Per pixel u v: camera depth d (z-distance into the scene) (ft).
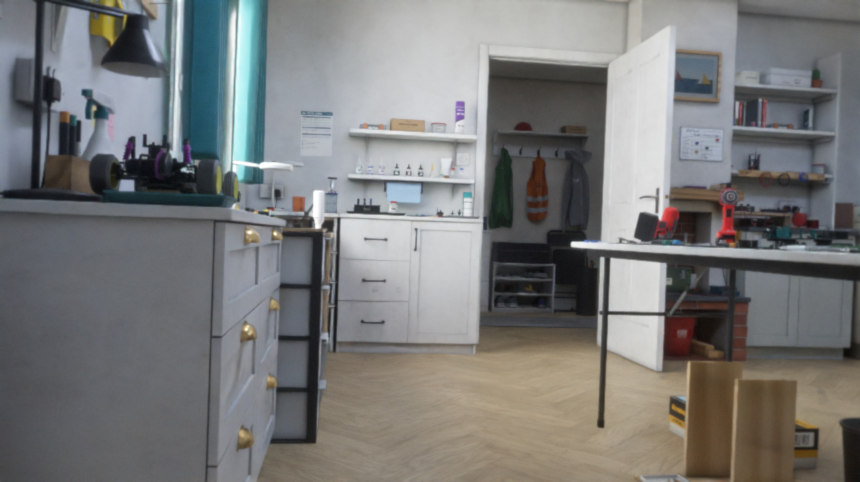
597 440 8.365
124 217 3.834
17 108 4.375
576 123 23.875
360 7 15.056
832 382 12.593
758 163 15.980
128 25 4.417
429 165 15.315
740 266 5.780
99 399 3.834
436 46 15.287
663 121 12.962
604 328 8.911
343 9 15.010
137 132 6.921
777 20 16.325
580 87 23.870
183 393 3.892
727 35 15.336
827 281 15.026
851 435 6.383
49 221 3.783
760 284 14.824
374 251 13.803
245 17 12.138
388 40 15.148
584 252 23.740
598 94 23.959
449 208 15.390
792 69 16.397
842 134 16.594
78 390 3.819
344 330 13.754
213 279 3.909
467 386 11.121
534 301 23.144
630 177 14.368
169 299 3.873
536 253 22.494
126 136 6.577
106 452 3.844
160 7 7.602
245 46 12.133
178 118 9.581
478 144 15.406
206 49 8.006
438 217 13.994
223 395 4.042
